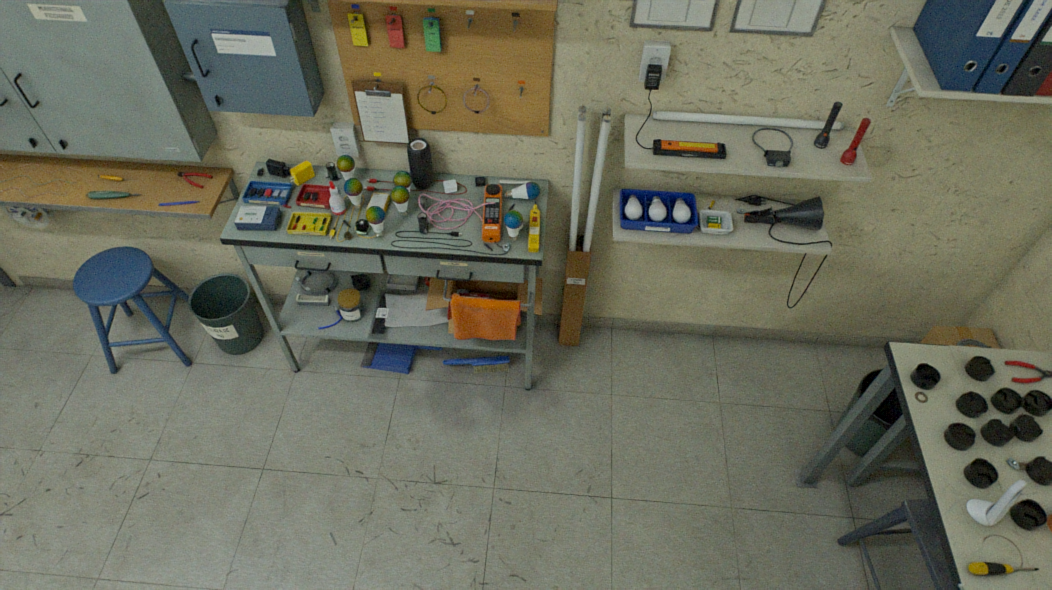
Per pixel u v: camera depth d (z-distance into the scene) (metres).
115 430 2.773
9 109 2.194
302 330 2.717
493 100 2.183
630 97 2.151
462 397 2.879
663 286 2.855
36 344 3.025
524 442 2.755
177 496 2.606
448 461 2.702
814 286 2.777
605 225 2.603
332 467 2.683
